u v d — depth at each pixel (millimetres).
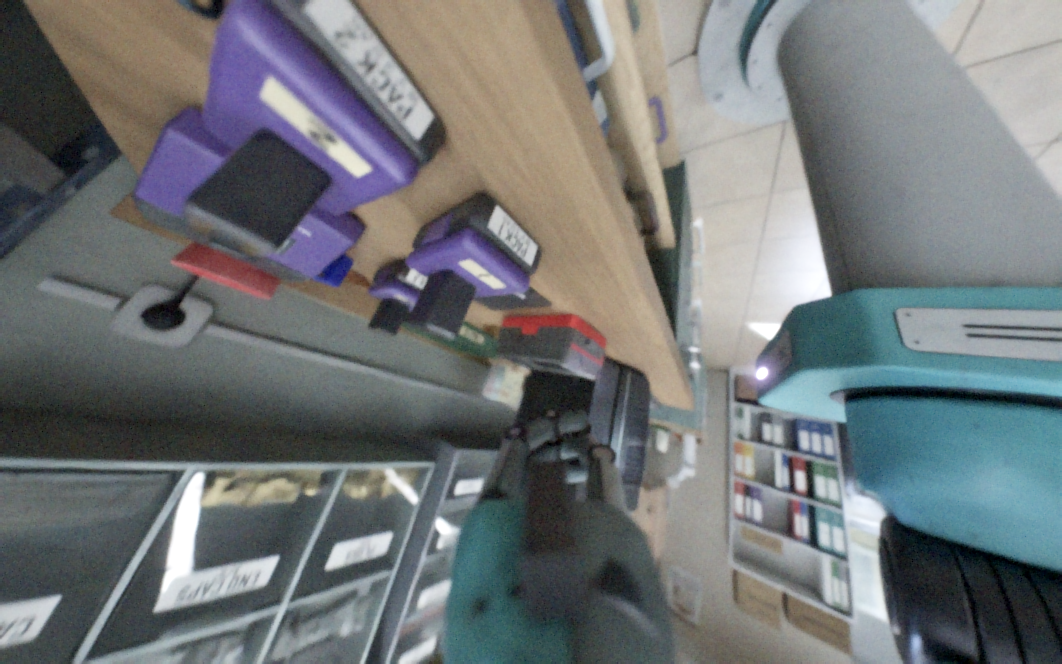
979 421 173
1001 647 138
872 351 198
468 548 85
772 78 560
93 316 314
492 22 89
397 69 107
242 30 72
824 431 2179
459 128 133
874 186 277
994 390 169
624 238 182
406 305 364
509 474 115
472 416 845
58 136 290
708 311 1870
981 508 167
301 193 116
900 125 275
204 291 393
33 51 273
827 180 336
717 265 1389
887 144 278
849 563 1788
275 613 357
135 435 308
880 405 223
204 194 91
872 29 342
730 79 648
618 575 73
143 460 270
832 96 355
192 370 383
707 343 2423
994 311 168
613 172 163
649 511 2052
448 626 73
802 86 417
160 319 334
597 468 133
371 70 98
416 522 570
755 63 546
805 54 424
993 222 201
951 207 222
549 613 59
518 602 65
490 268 177
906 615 169
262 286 340
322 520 401
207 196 92
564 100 110
